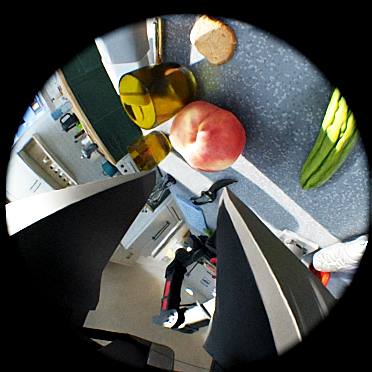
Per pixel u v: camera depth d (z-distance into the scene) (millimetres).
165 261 5676
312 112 75
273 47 52
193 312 251
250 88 102
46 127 855
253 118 129
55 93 725
